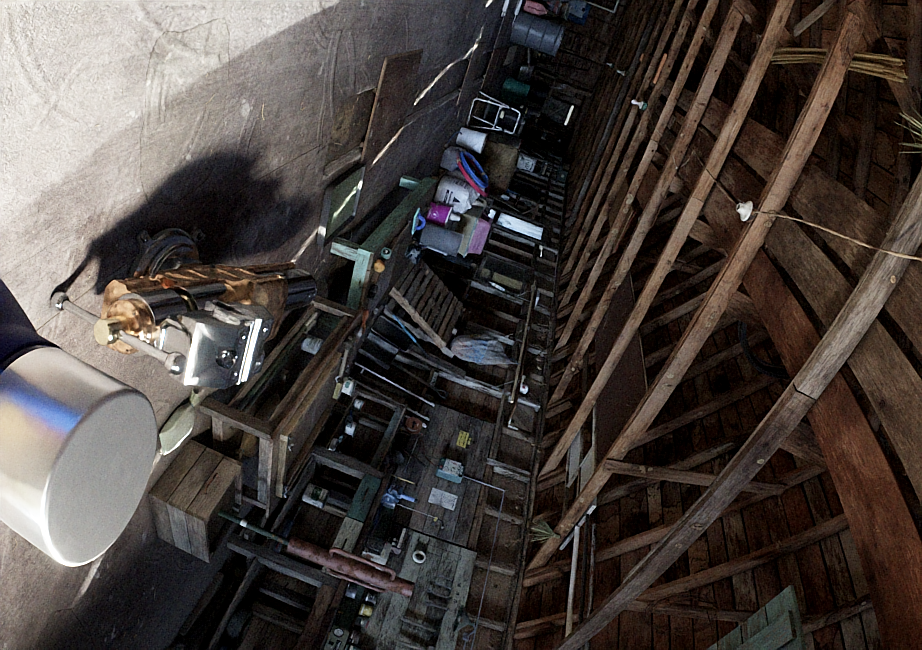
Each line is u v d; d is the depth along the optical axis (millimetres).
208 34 1413
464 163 6824
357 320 3352
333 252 3704
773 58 3216
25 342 90
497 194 9432
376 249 3652
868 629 2294
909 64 2375
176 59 1326
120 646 2083
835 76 2129
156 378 1934
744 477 2094
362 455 5414
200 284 1528
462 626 3799
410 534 4705
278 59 1919
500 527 5181
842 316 1661
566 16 11940
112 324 1156
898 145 2878
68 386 85
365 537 3875
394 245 3997
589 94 16499
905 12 2369
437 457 5545
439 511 5004
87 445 84
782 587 2989
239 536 3557
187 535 2222
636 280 7905
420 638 3919
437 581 4392
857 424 1538
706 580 3429
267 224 2499
